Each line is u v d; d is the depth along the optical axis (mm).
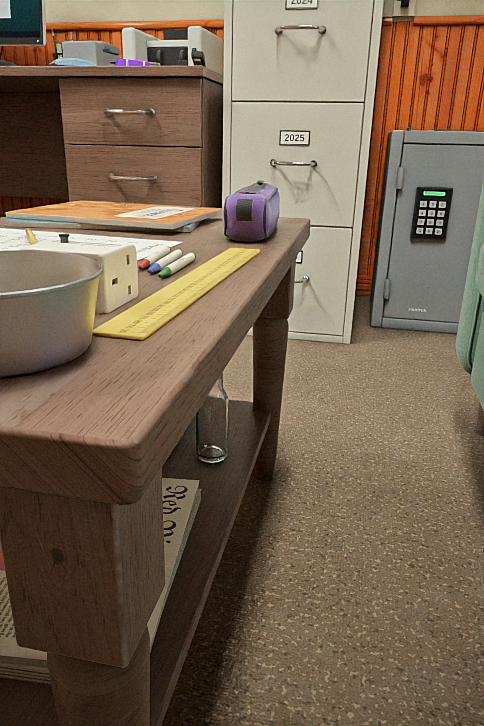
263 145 1574
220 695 624
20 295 261
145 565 310
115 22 2124
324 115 1515
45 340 282
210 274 498
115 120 1593
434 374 1511
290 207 1618
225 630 707
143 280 485
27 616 298
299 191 1597
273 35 1473
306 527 899
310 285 1686
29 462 237
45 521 271
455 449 1140
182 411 286
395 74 2007
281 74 1502
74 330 296
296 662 666
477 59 1941
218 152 1755
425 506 958
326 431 1200
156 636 523
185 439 867
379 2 1400
